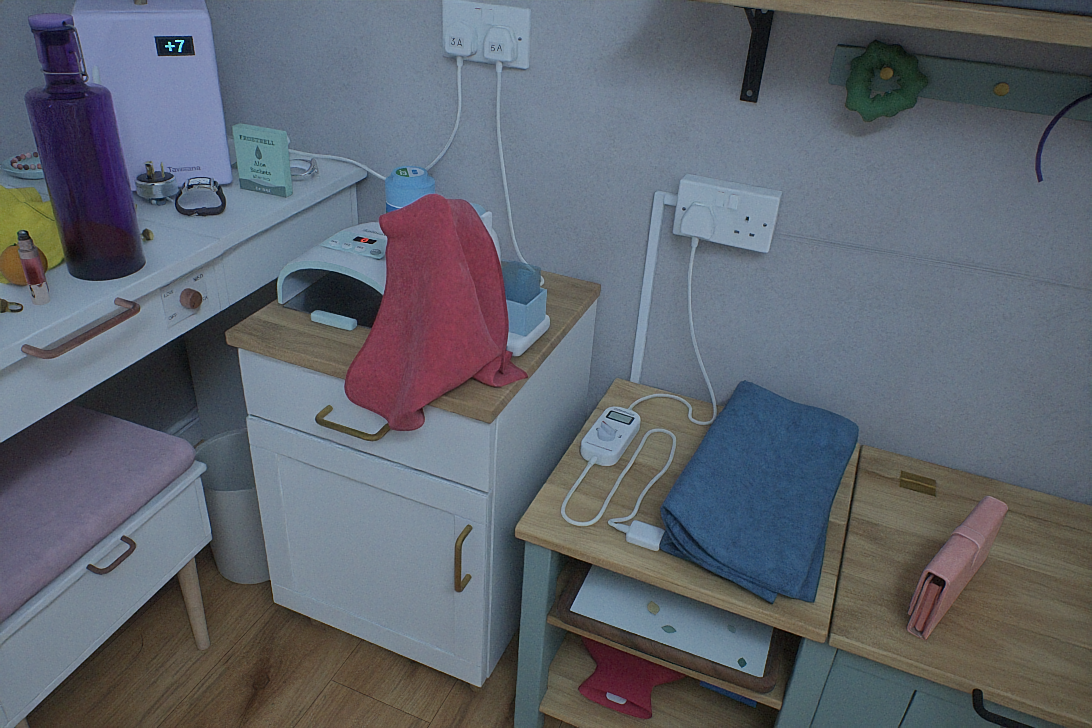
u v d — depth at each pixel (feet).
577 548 3.634
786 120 3.865
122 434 4.226
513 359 3.851
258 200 4.273
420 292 3.547
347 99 4.748
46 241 3.692
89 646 3.906
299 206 4.345
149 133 4.092
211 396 6.209
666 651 3.629
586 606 3.869
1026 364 3.942
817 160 3.892
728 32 3.790
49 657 3.684
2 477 3.907
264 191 4.348
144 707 4.589
